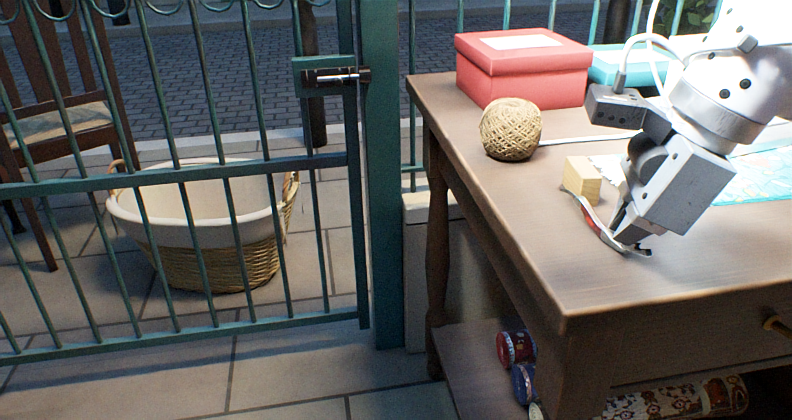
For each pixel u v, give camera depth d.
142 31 1.025
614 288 0.484
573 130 0.808
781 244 0.539
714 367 0.600
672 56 0.965
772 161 0.700
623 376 0.577
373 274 1.368
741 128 0.413
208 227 1.509
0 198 1.123
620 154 0.728
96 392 1.382
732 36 0.398
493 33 0.964
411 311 1.406
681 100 0.433
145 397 1.366
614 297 0.474
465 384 1.149
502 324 1.308
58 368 1.455
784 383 1.072
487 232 0.804
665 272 0.503
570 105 0.890
